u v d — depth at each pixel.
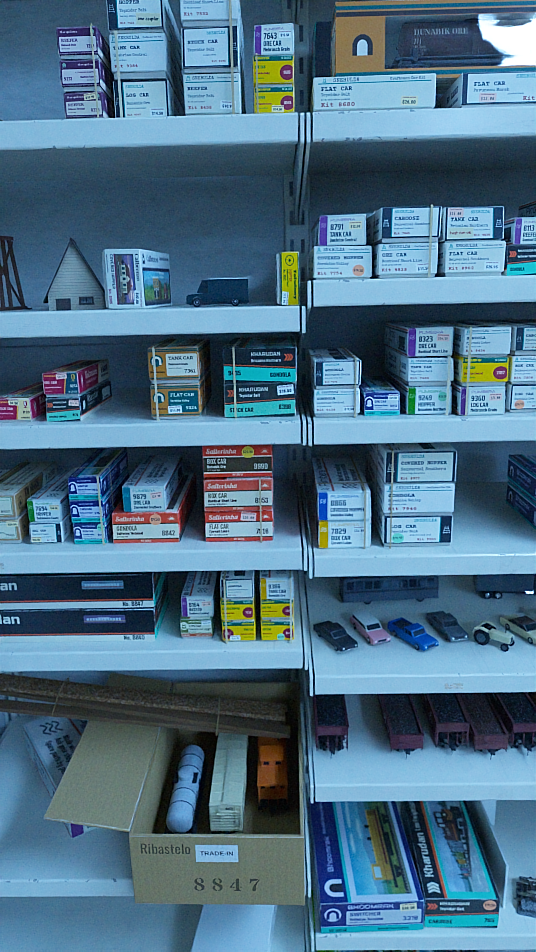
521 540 0.685
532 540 0.684
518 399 0.636
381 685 0.692
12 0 0.768
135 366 0.873
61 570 0.664
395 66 0.587
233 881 0.674
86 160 0.683
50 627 0.704
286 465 0.905
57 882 0.716
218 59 0.555
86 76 0.562
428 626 0.785
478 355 0.620
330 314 0.853
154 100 0.576
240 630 0.695
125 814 0.685
